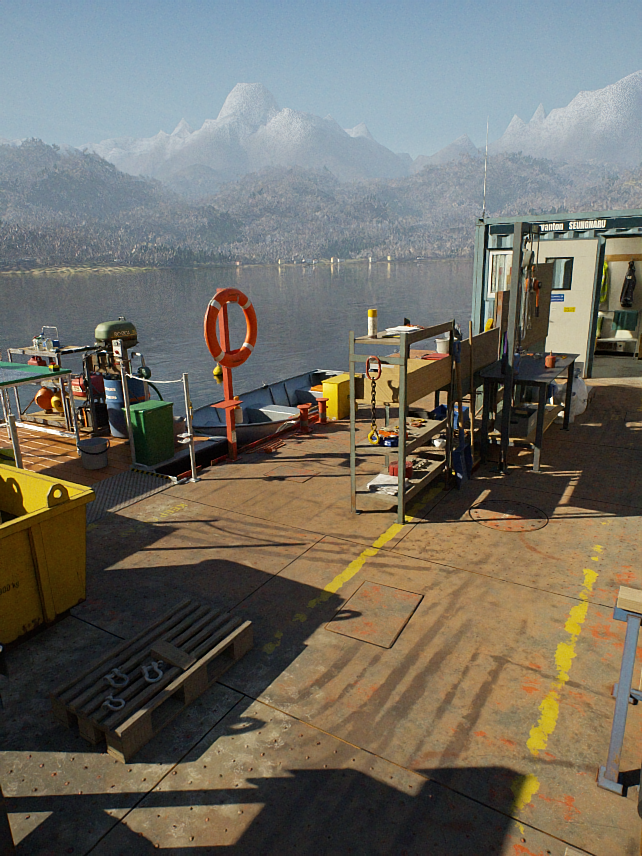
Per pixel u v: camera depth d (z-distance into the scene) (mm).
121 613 3156
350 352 3999
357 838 1887
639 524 4019
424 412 5339
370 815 1964
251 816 1972
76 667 2737
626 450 5546
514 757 2176
